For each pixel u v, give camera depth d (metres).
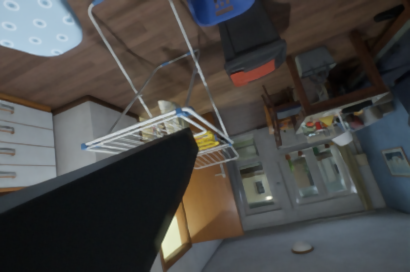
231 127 4.984
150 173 0.057
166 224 0.061
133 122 2.879
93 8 1.297
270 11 1.671
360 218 4.180
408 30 1.785
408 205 3.729
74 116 2.238
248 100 3.497
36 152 1.956
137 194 0.053
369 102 2.122
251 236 4.777
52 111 2.342
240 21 1.531
